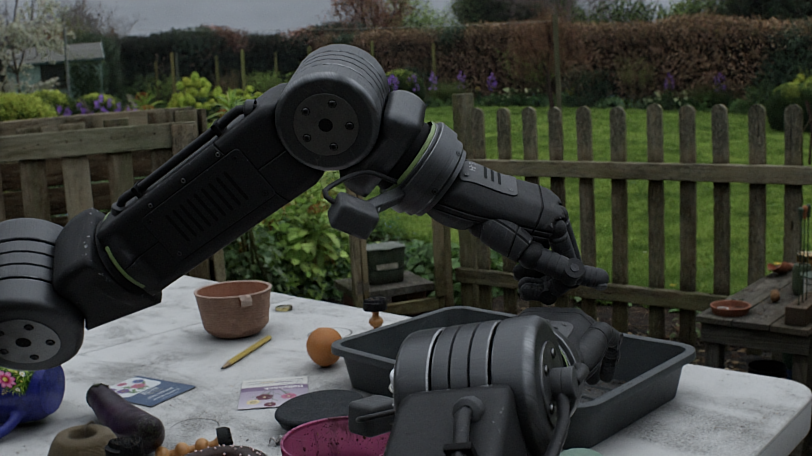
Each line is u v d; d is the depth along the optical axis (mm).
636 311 4129
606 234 6234
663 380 904
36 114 7948
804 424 891
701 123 15900
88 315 636
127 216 592
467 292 4196
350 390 1039
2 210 3374
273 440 877
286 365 1151
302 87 528
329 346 1112
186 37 26239
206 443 839
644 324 3880
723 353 2367
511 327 391
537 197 578
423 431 359
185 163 573
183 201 580
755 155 3163
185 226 589
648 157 3465
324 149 545
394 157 551
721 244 3312
